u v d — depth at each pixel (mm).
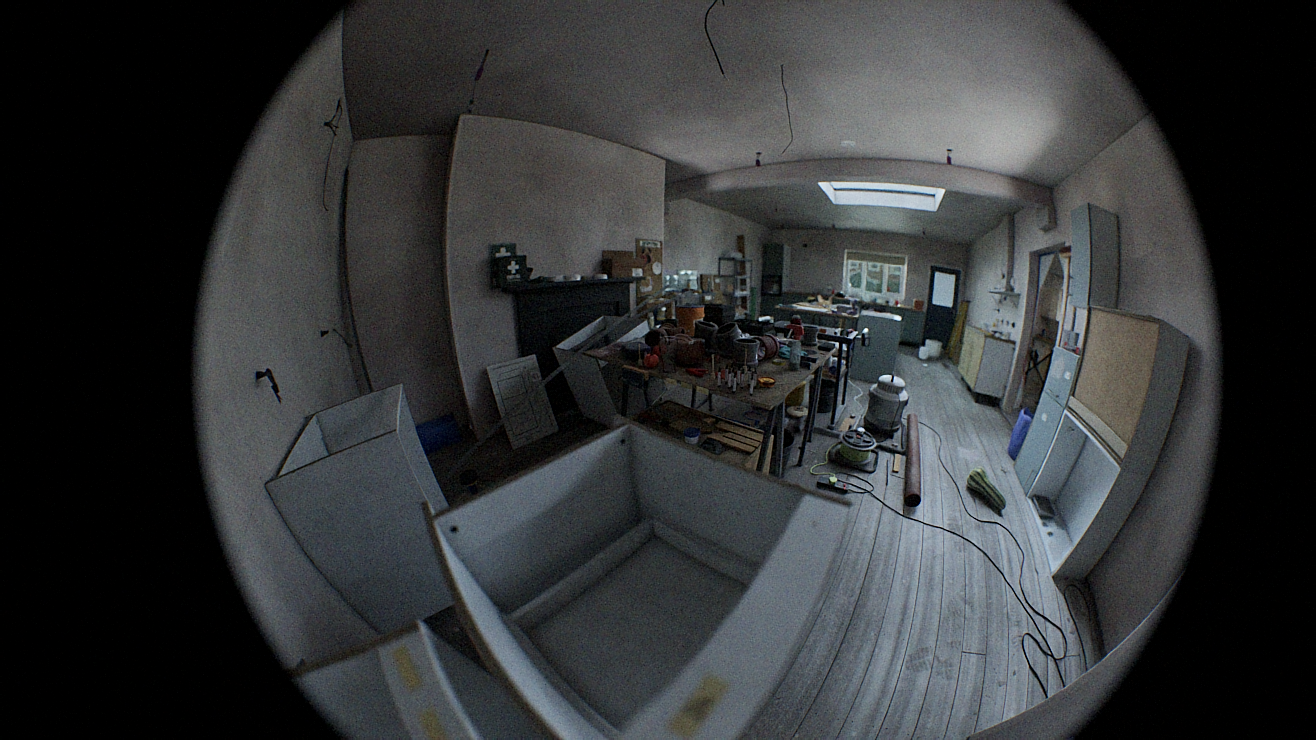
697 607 508
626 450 667
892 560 1071
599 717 231
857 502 1510
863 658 643
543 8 465
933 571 939
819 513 397
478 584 363
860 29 631
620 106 1617
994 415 2433
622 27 756
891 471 1758
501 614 354
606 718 245
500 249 1776
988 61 394
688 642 425
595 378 2015
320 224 459
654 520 694
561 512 539
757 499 502
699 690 163
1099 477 558
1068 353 946
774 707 524
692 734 119
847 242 6458
